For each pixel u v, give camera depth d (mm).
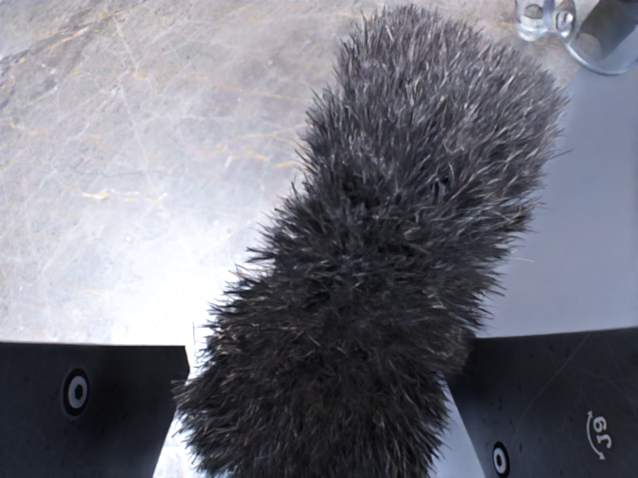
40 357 50
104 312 156
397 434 110
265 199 157
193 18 173
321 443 102
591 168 149
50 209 165
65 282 159
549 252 146
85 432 60
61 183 166
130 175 164
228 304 109
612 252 143
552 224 147
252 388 101
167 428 98
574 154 150
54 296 159
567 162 150
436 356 96
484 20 161
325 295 127
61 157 168
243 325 106
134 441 78
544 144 108
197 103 166
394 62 119
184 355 116
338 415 107
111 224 161
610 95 152
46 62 178
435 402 102
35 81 177
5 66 181
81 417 59
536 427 65
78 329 156
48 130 171
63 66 176
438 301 100
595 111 152
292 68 164
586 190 148
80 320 156
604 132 150
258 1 171
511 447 73
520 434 70
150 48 173
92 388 64
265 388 105
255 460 100
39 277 161
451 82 112
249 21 170
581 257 144
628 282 141
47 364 52
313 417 100
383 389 108
